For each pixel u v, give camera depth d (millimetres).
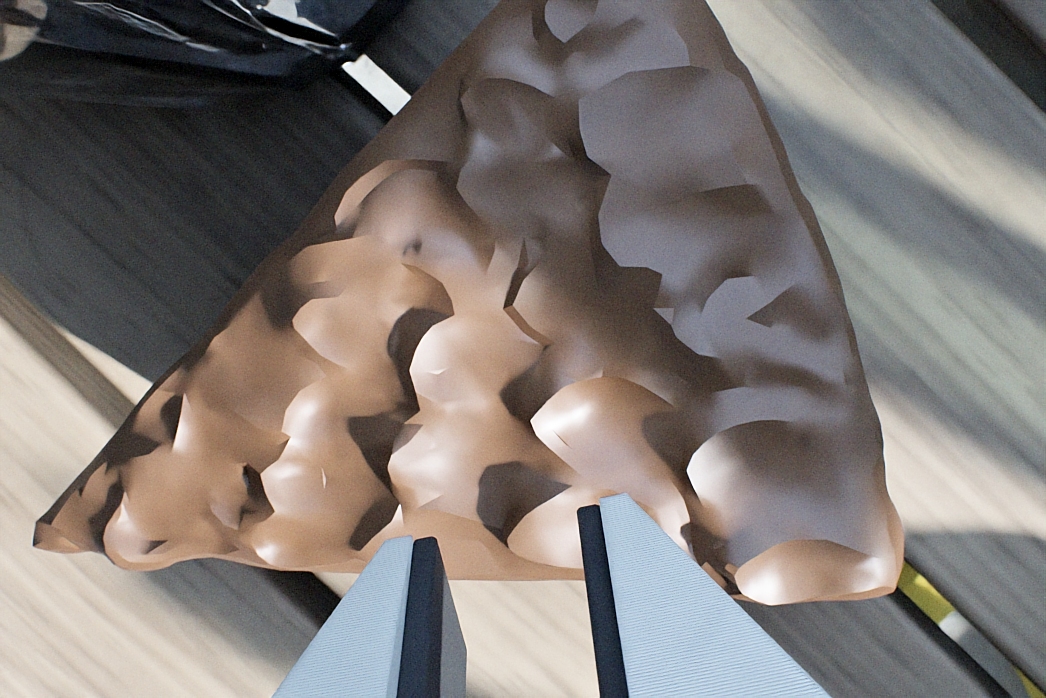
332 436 150
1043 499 206
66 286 223
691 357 141
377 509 150
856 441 144
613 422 147
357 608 98
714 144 137
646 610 88
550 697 224
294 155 213
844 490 144
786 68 200
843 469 144
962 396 205
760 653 80
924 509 209
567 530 147
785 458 145
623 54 138
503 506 149
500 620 223
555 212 141
